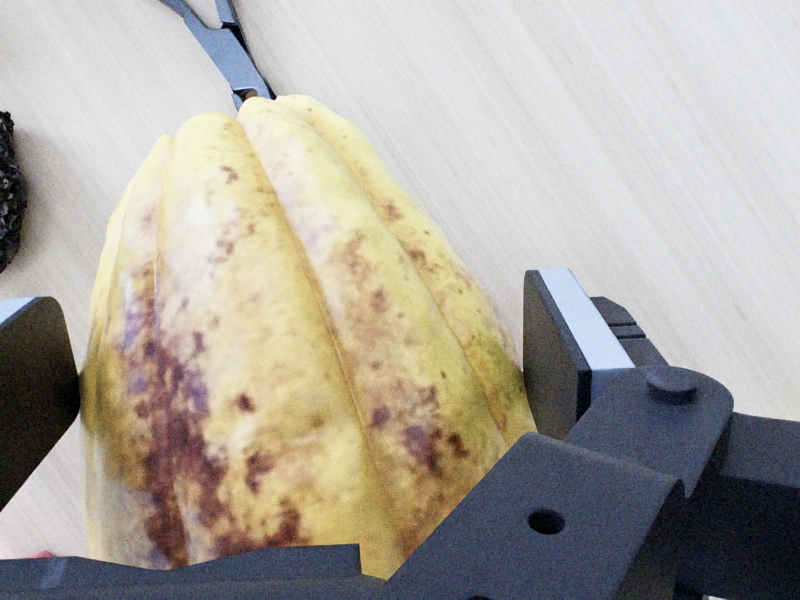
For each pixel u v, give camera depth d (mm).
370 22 165
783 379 166
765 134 159
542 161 165
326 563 53
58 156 177
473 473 99
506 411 111
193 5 169
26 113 176
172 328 101
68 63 174
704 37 158
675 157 162
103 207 177
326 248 105
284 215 109
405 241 116
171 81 172
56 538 191
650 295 166
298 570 53
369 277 103
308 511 91
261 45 168
